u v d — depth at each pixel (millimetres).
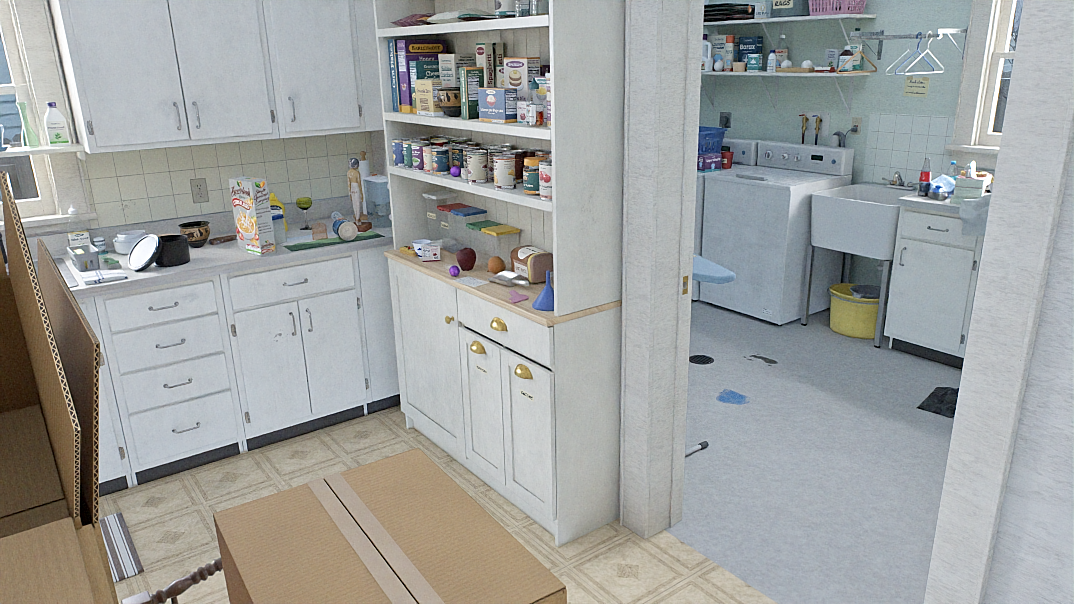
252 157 3694
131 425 3081
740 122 5712
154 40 3055
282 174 3801
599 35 2326
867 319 4631
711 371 4261
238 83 3282
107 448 3046
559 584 893
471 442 3113
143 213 3466
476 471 3242
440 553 953
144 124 3105
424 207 3435
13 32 3106
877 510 2954
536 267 2827
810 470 3243
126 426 3080
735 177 4945
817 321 5002
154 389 3100
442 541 975
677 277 2568
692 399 3924
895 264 4320
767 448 3429
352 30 3535
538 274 2840
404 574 915
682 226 2507
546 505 2737
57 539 622
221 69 3228
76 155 3238
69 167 3241
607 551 2746
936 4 4427
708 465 3299
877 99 4827
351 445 3532
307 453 3469
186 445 3233
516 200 2550
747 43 5371
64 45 2968
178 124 3180
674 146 2410
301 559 948
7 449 887
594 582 2587
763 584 2560
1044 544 1679
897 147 4781
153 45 3057
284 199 3837
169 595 1865
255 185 3152
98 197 3344
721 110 5831
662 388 2661
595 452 2769
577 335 2574
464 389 3066
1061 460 1616
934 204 4038
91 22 2914
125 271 3055
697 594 2519
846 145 5062
